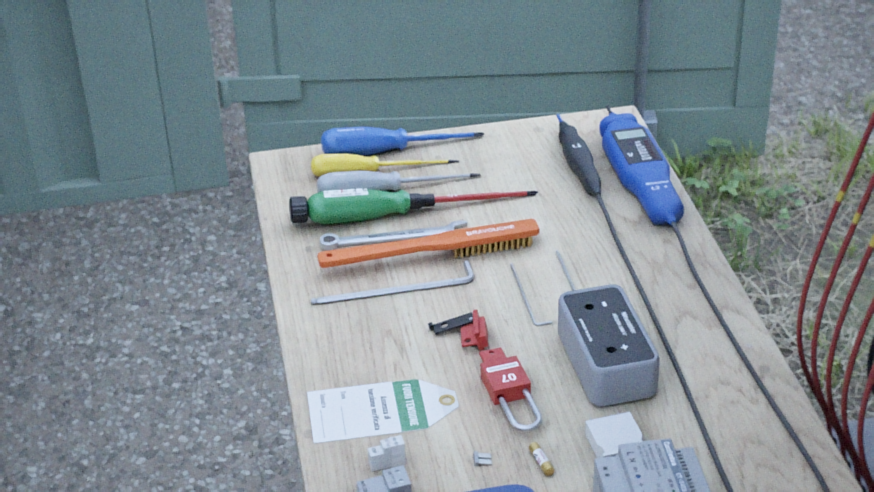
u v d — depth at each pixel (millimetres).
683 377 1486
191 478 2601
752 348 1526
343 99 3282
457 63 3227
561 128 1845
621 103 3298
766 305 2952
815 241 3122
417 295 1615
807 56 3765
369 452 1390
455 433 1436
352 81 3256
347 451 1420
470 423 1447
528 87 3271
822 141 3439
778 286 3001
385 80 3256
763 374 1493
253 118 3299
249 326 2943
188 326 2948
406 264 1662
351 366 1522
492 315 1583
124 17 3078
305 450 1423
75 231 3228
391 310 1595
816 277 3021
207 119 3250
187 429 2704
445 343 1547
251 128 3314
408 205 1728
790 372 1494
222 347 2892
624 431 1406
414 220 1731
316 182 1803
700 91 3283
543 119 1907
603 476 1318
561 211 1737
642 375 1444
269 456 2641
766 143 3338
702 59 3230
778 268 3050
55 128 3227
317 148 1866
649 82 3268
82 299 3030
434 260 1666
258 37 3184
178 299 3021
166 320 2966
